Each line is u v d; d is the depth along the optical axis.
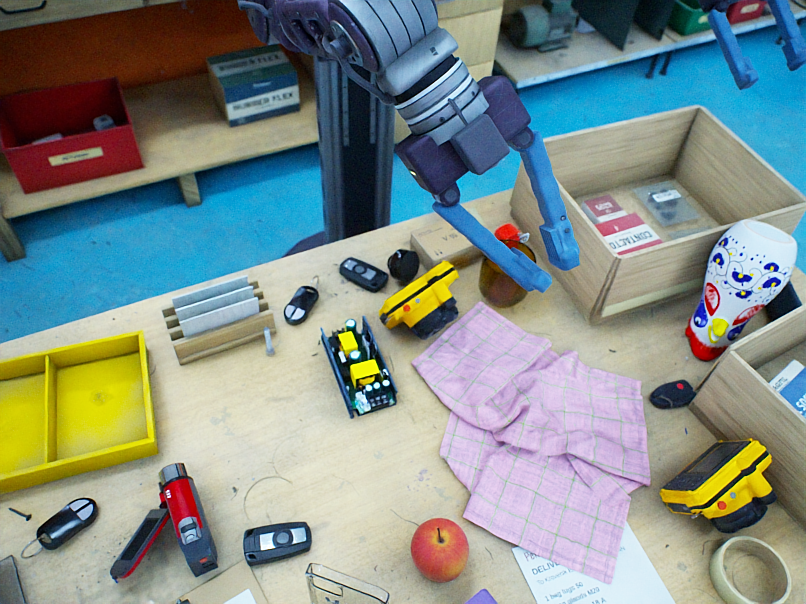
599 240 0.927
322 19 0.536
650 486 0.855
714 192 1.163
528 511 0.815
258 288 0.973
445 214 0.553
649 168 1.218
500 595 0.761
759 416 0.816
